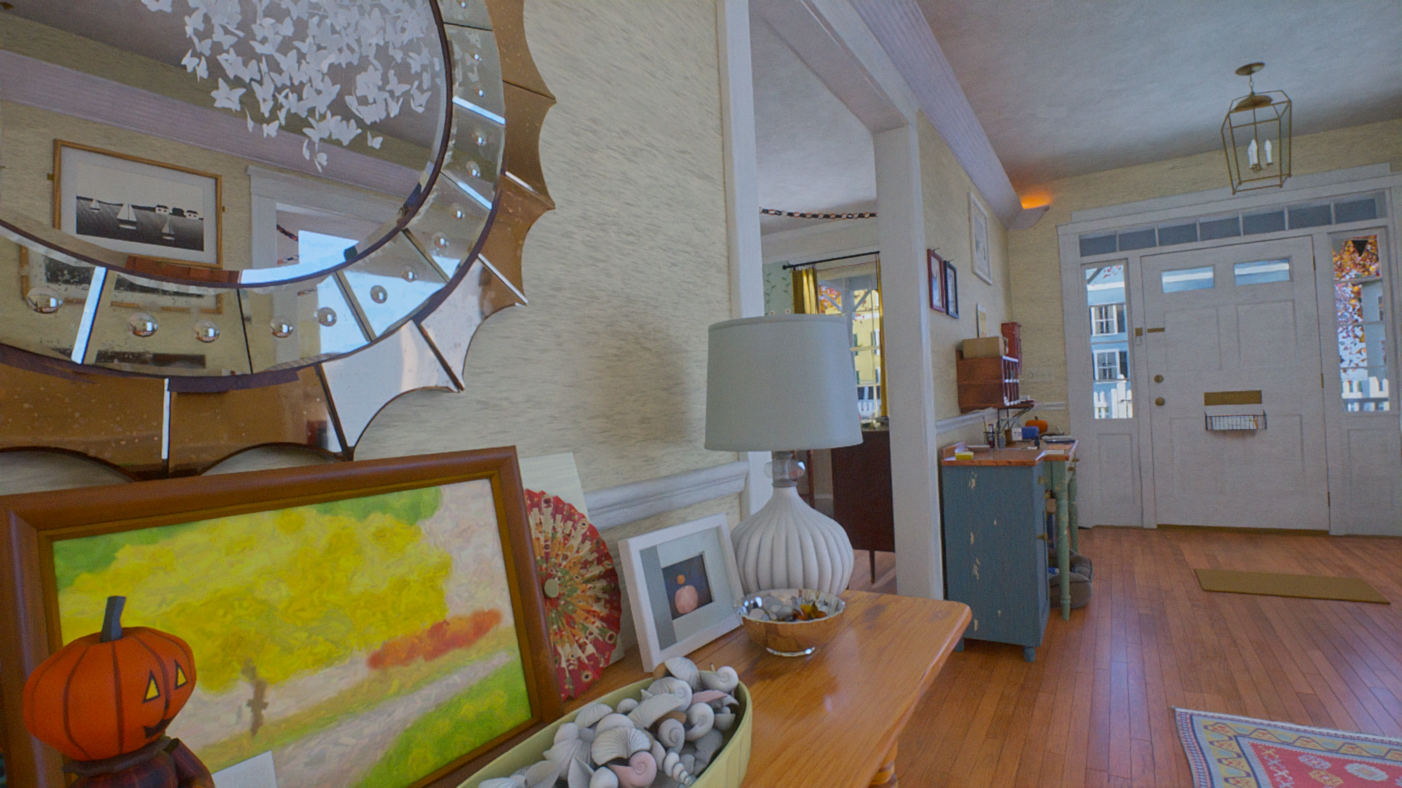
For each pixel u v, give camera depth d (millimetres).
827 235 6123
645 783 483
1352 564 3557
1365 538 4091
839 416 978
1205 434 4593
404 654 558
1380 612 2810
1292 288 4313
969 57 3150
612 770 483
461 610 614
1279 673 2309
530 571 674
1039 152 4474
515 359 869
